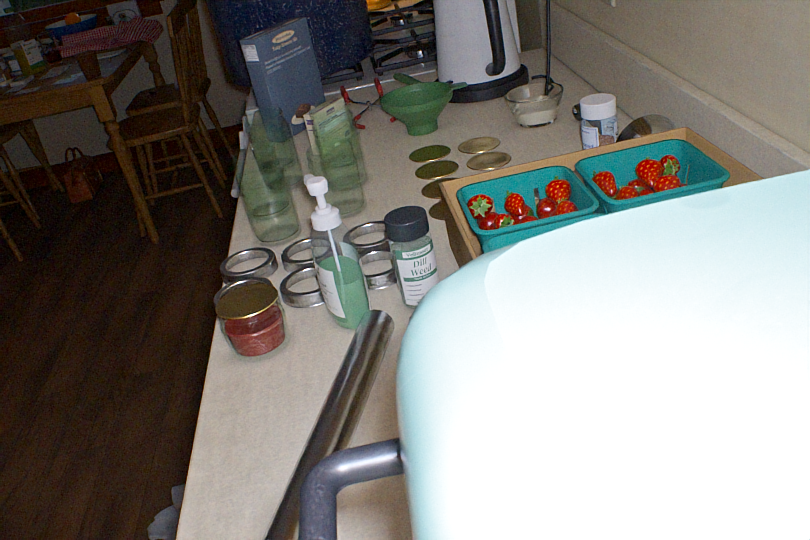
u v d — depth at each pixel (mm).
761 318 167
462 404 169
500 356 174
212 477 685
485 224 909
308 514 218
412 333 208
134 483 2114
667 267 191
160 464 2163
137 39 3668
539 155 1173
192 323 2812
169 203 3906
